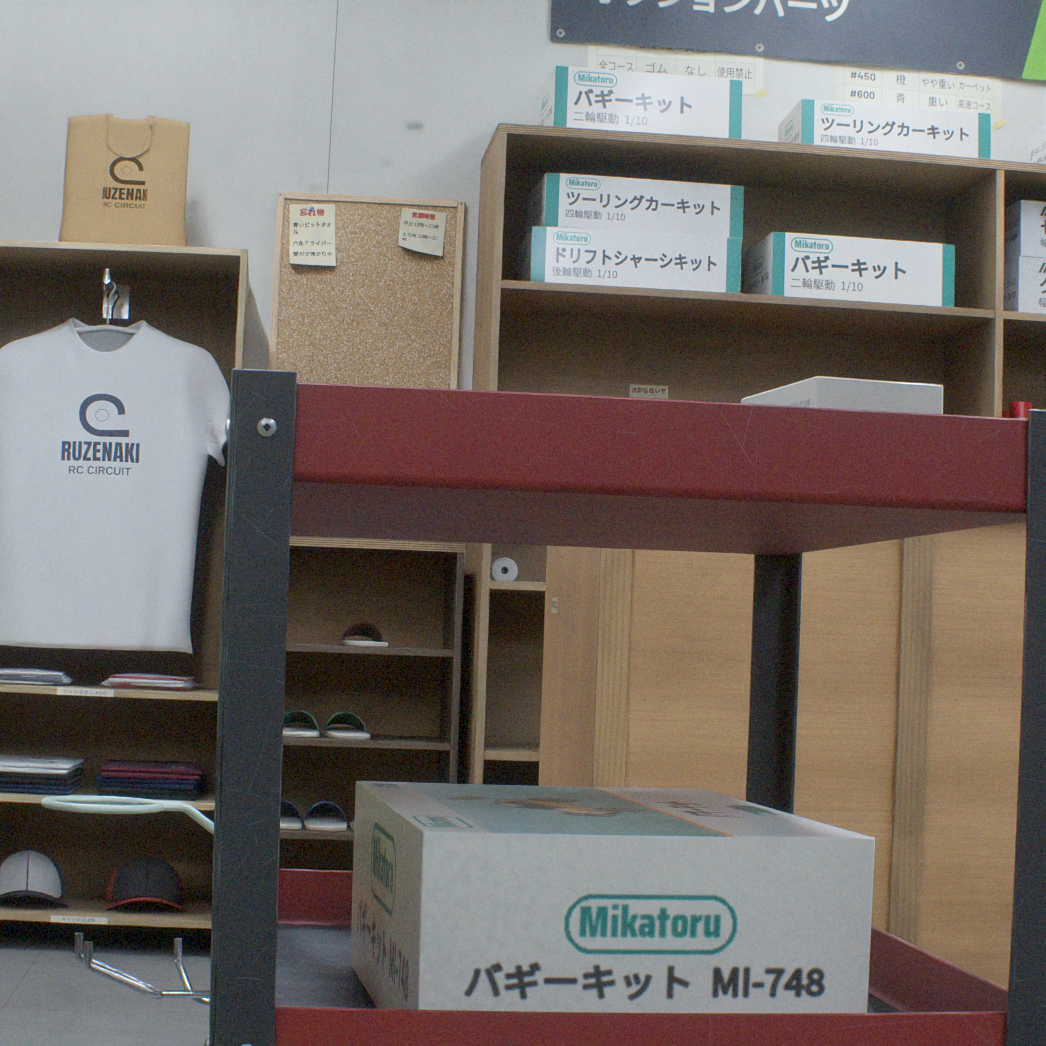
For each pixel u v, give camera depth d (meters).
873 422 1.158
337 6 5.130
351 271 5.093
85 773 4.976
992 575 3.135
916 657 3.106
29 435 4.730
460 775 5.013
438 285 5.116
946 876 3.108
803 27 5.247
